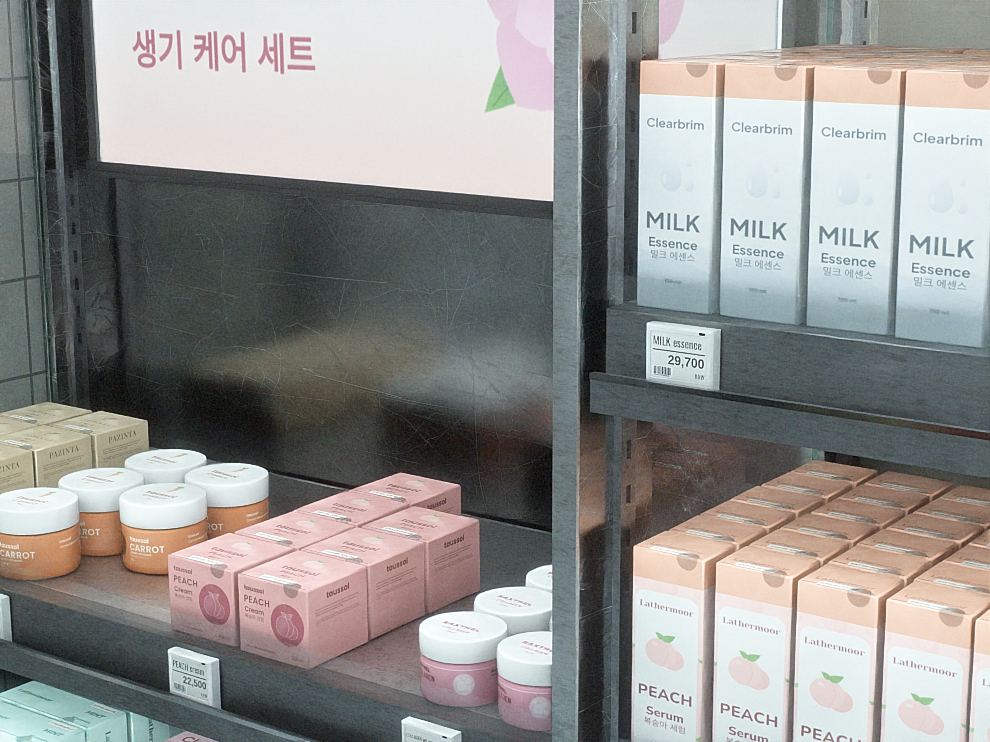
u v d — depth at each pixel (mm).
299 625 1359
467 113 1620
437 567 1479
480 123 1614
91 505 1611
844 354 1042
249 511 1636
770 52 1192
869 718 1091
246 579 1383
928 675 1063
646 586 1168
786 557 1145
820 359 1051
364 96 1686
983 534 1189
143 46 1843
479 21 1594
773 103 1055
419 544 1457
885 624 1075
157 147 1858
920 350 1014
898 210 1030
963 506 1249
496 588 1538
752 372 1079
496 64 1592
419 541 1463
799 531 1198
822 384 1053
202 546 1453
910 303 1026
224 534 1632
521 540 1664
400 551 1439
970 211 996
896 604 1067
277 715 1372
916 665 1066
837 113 1034
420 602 1468
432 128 1646
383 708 1306
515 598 1367
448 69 1623
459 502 1620
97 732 1623
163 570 1573
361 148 1700
